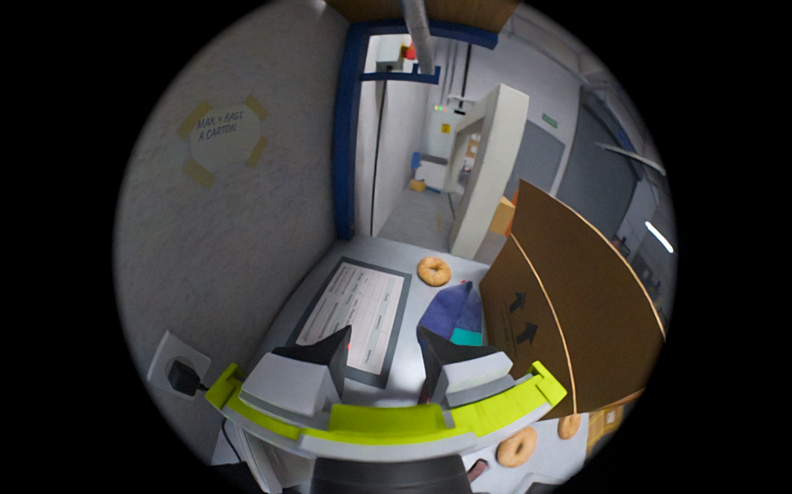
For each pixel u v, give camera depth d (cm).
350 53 13.4
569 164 137.6
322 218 35.6
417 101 98.8
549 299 13.7
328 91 18.8
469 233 46.7
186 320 6.2
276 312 24.8
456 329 26.6
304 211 28.2
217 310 11.6
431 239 59.3
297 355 6.5
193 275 8.0
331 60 13.5
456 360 6.8
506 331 21.0
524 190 19.5
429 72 15.9
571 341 8.0
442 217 76.2
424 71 15.6
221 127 6.2
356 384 18.3
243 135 9.7
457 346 8.2
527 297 18.6
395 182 109.3
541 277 16.1
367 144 45.9
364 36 10.3
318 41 7.6
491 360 6.1
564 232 11.3
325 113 21.9
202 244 9.1
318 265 35.6
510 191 221.8
